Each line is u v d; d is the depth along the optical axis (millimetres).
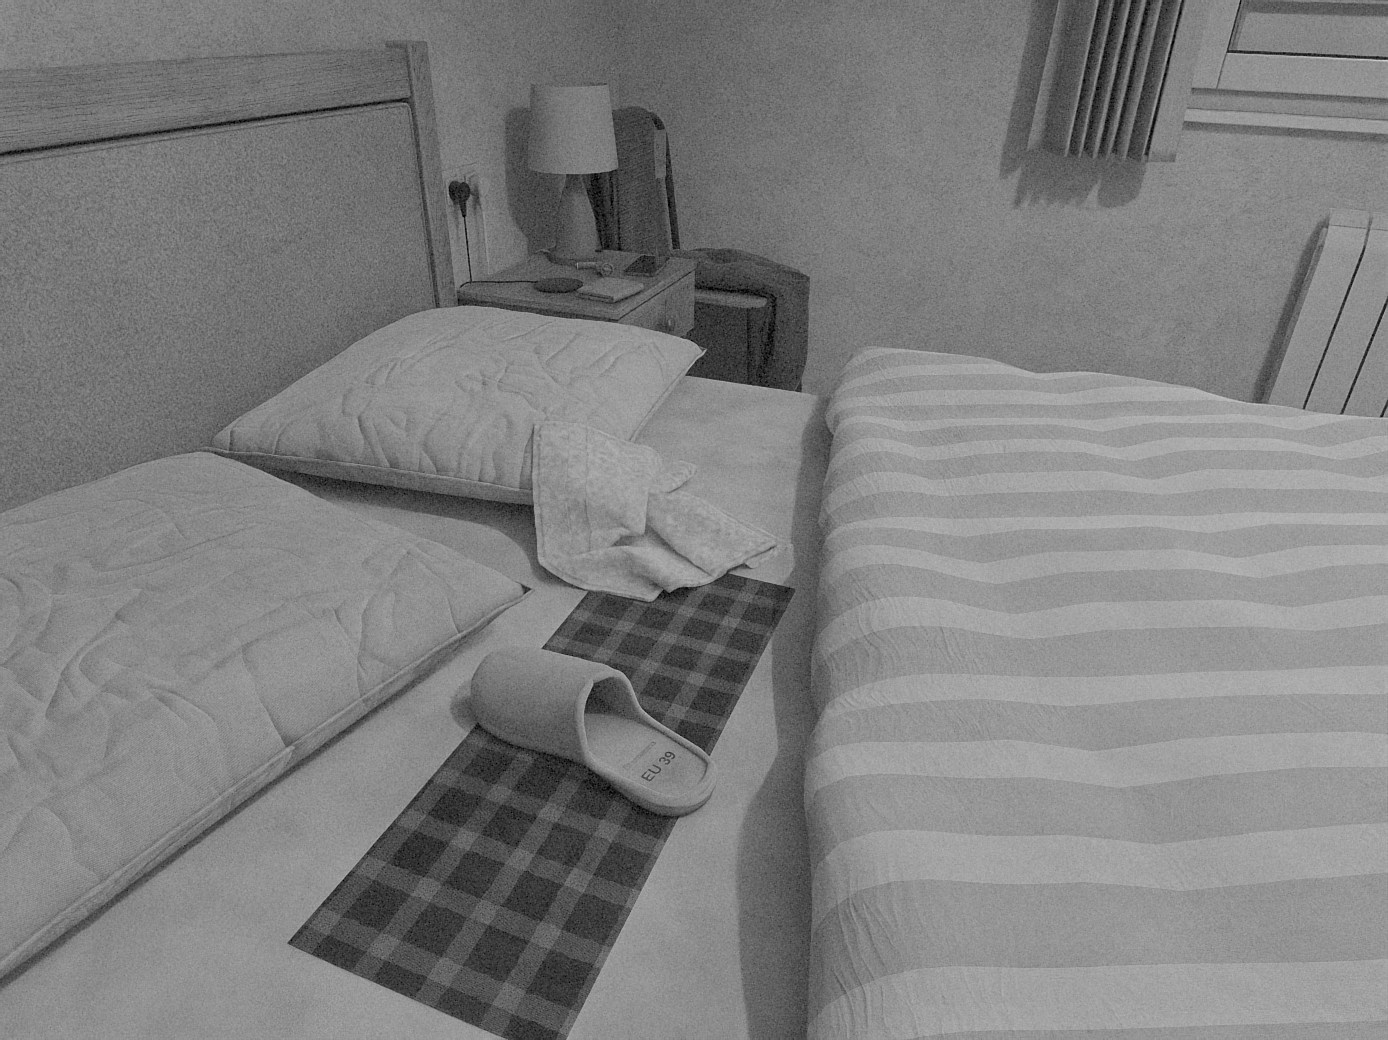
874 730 684
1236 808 617
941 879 557
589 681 764
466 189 1815
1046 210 2187
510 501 1121
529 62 2007
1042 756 664
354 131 1460
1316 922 545
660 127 2359
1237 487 1054
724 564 1041
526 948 629
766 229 2466
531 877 681
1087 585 857
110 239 1102
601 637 942
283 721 706
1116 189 2110
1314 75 1858
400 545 880
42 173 1014
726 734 820
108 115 1074
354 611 785
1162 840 607
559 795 753
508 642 934
